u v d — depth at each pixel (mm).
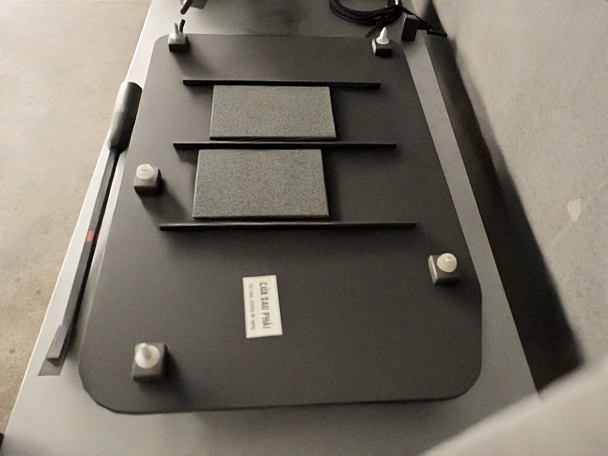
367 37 782
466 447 124
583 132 460
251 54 677
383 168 554
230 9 826
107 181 546
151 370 380
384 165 557
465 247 491
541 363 527
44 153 1014
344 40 715
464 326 435
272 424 410
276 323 424
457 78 788
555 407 98
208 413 412
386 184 538
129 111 608
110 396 377
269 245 476
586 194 454
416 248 486
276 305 435
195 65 653
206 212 490
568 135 484
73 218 915
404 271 468
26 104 1106
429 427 417
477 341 427
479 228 560
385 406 426
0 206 921
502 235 623
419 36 812
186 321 420
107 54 1245
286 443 402
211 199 502
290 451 398
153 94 609
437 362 412
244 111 592
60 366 414
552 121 513
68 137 1048
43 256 859
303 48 695
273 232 487
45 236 885
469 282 465
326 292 447
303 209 501
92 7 1381
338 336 421
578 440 91
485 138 678
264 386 390
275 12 829
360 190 530
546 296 519
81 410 407
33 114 1086
